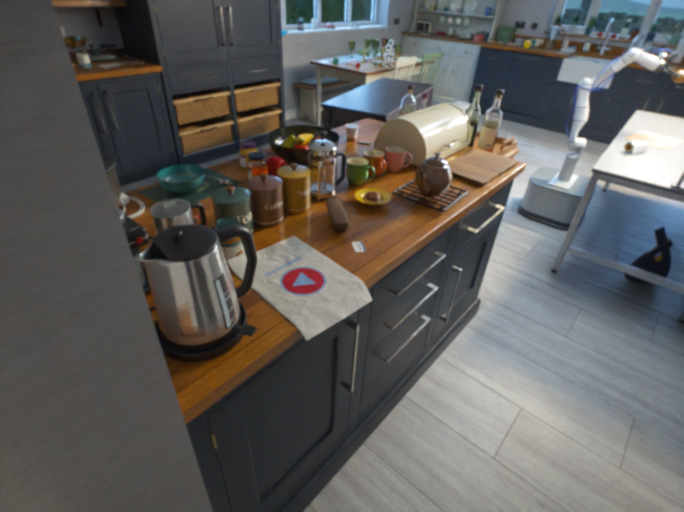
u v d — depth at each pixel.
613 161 2.331
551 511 1.432
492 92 5.615
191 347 0.775
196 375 0.760
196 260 0.696
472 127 1.924
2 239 0.324
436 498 1.450
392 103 2.870
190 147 3.691
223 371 0.770
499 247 2.870
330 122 2.835
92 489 0.505
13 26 0.279
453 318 1.990
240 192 1.113
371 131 2.036
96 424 0.469
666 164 2.330
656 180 2.121
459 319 2.073
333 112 2.792
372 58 4.933
